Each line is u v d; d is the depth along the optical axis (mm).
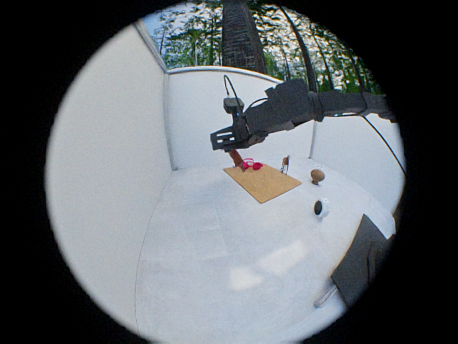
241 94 514
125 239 126
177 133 540
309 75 1609
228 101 216
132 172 207
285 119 109
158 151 404
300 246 175
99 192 88
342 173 522
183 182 480
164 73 323
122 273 68
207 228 254
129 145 191
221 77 437
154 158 360
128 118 167
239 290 113
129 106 157
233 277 139
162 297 79
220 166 656
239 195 384
